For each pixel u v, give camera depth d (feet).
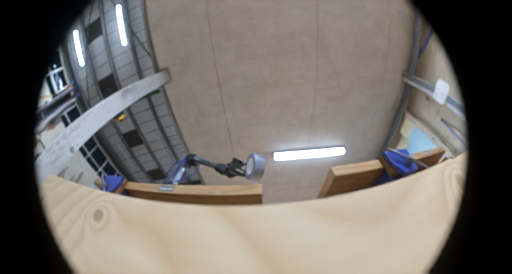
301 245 0.320
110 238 0.309
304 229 0.356
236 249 0.332
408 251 0.181
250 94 5.457
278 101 5.626
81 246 0.225
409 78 3.559
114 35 9.451
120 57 11.836
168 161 24.714
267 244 0.337
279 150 7.309
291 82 5.087
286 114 5.999
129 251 0.290
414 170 0.973
